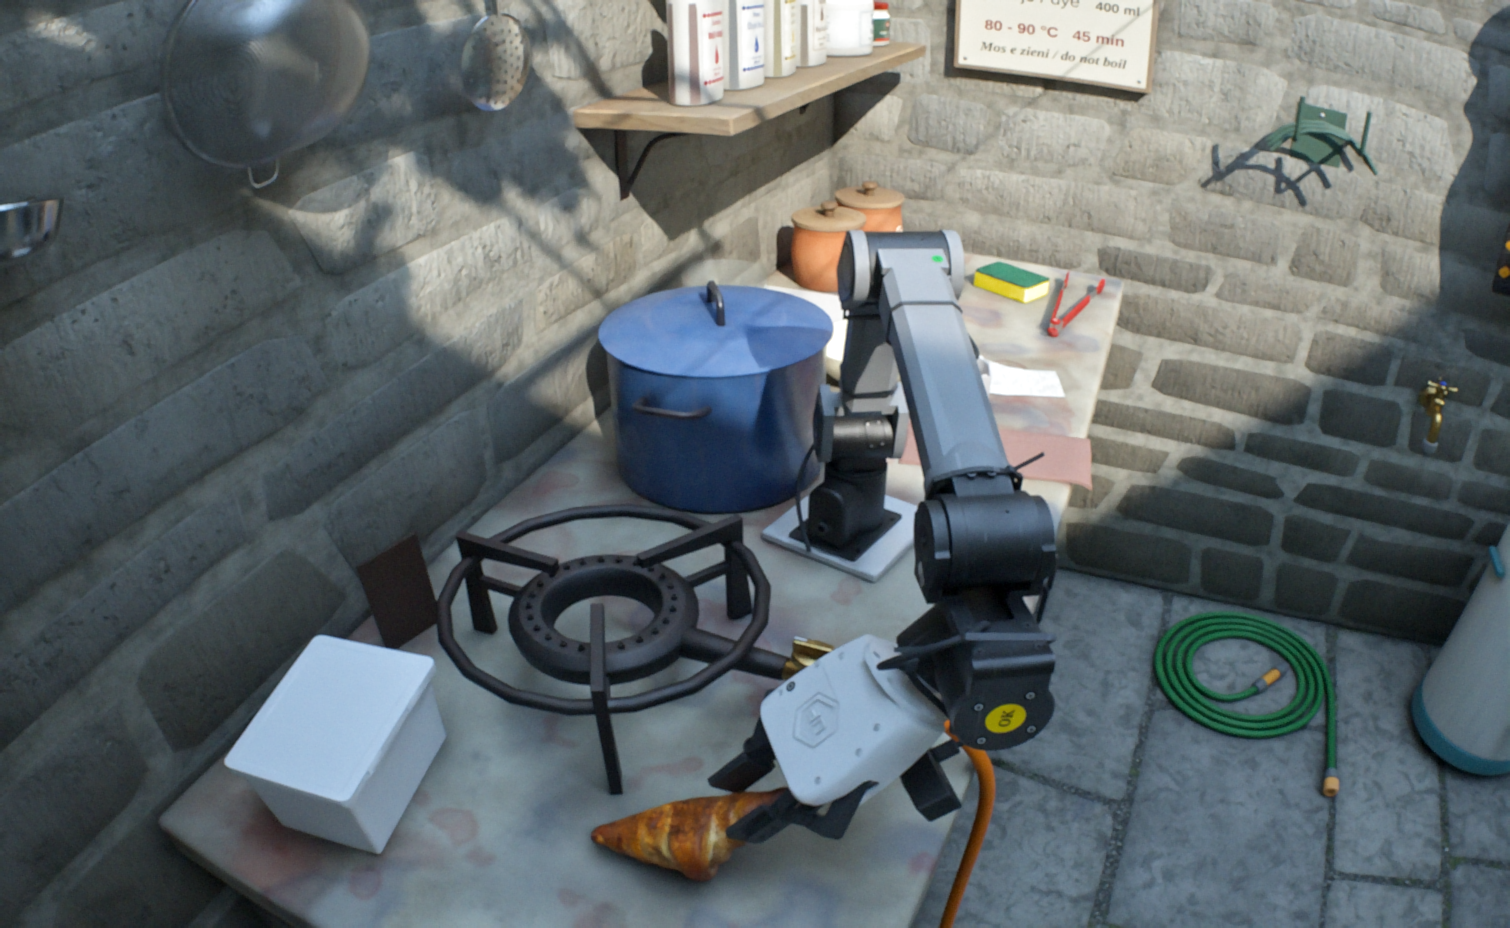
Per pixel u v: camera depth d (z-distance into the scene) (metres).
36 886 0.556
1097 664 1.939
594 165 1.129
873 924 0.643
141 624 0.662
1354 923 1.303
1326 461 1.804
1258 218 1.605
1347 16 1.316
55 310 0.535
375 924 0.626
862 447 0.970
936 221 1.880
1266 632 1.967
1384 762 1.620
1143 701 1.841
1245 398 1.812
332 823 0.665
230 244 0.672
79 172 0.519
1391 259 1.526
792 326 1.056
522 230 1.034
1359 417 1.721
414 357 0.925
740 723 0.825
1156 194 1.669
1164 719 1.792
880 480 1.002
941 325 0.656
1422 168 1.404
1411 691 1.786
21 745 0.552
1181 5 1.442
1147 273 1.762
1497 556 1.451
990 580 0.551
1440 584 1.820
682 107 1.041
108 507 0.614
